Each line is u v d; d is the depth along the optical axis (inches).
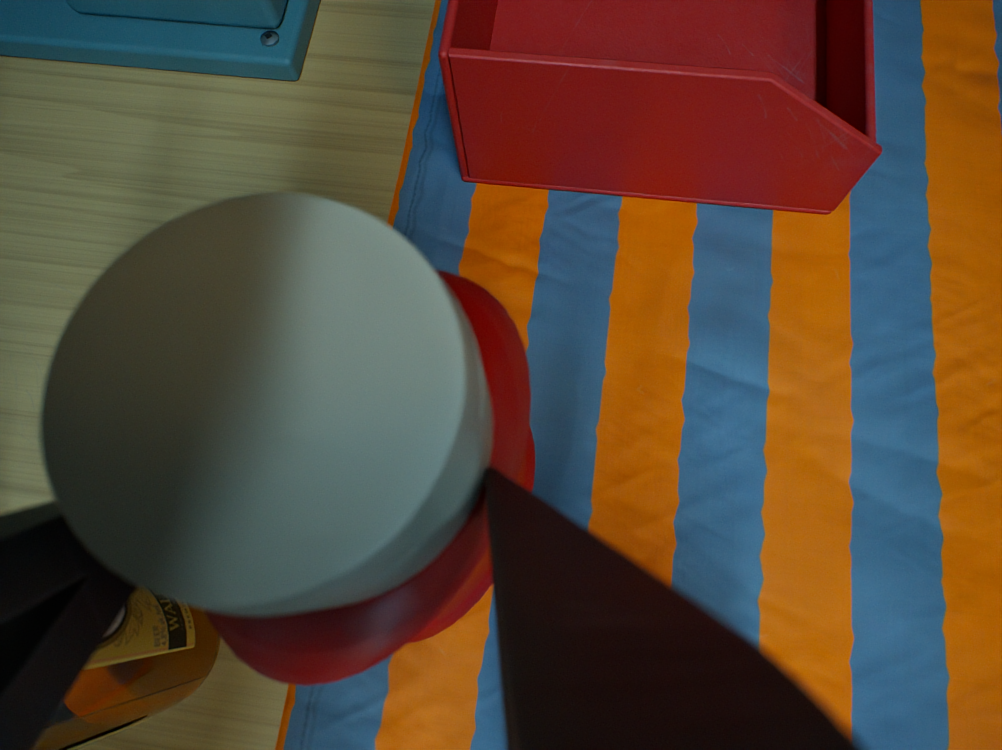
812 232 10.92
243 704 9.31
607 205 11.21
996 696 8.90
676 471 9.91
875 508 9.64
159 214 11.58
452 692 9.21
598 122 9.44
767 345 10.40
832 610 9.28
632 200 11.21
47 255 11.45
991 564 9.36
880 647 9.12
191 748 9.18
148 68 12.40
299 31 11.97
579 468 10.00
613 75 8.52
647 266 10.88
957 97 11.53
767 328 10.48
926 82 11.64
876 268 10.70
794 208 10.87
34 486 10.31
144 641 7.41
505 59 8.52
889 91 11.62
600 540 2.66
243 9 11.42
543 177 10.92
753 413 10.11
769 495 9.76
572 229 11.13
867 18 10.07
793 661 9.12
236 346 3.07
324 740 9.11
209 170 11.79
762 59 11.68
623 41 11.91
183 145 11.96
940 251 10.74
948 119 11.41
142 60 12.18
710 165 10.04
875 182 11.13
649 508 9.78
